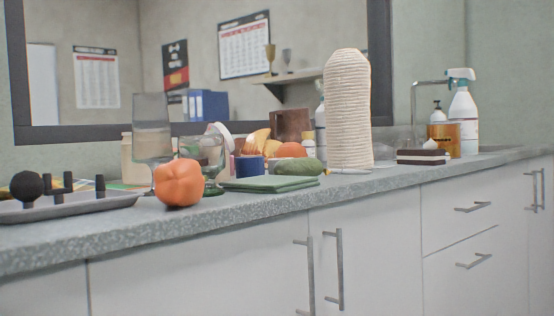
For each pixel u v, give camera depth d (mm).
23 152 1084
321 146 1554
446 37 2513
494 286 1518
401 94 2209
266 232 817
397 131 2155
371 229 1036
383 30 2136
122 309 634
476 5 2622
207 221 698
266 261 818
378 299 1059
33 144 1108
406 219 1137
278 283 839
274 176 971
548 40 2385
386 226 1077
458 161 1335
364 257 1019
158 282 672
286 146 1261
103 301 616
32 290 556
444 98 2506
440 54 2469
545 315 1946
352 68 1166
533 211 1828
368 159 1197
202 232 694
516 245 1706
